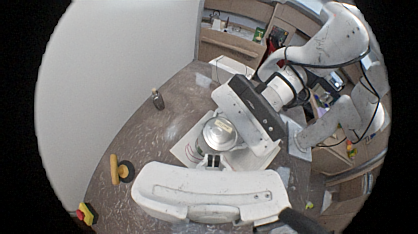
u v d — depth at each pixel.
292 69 0.168
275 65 0.247
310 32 0.734
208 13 1.444
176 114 0.379
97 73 0.145
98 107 0.180
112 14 0.092
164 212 0.055
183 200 0.079
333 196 0.548
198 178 0.110
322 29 0.074
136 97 0.331
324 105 0.760
